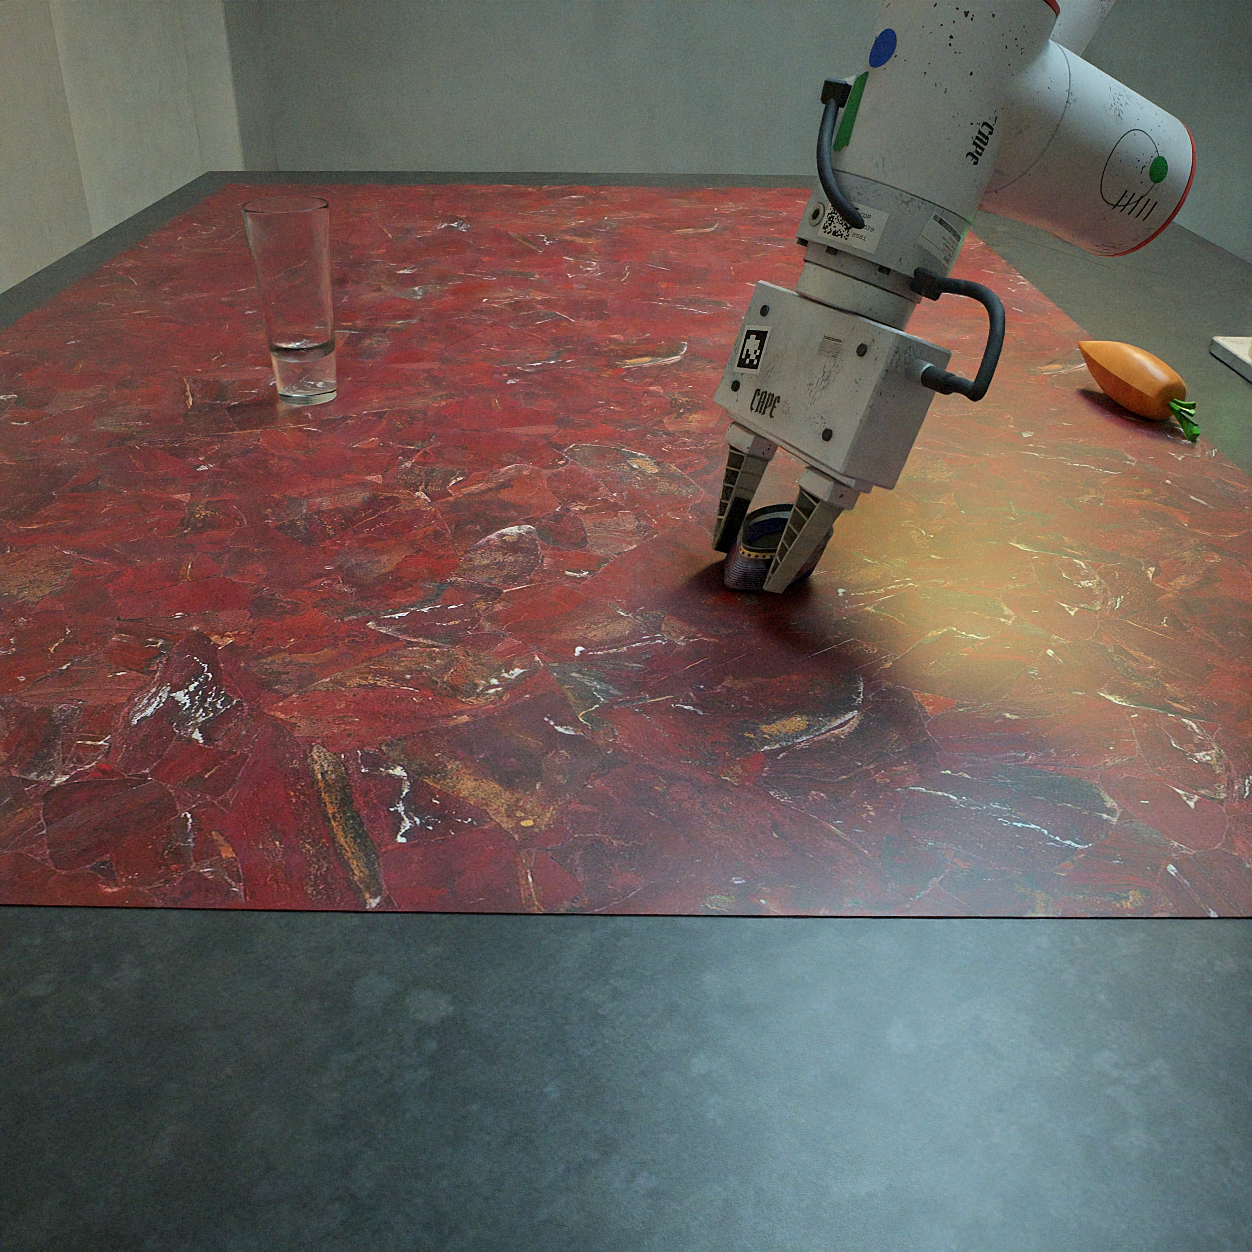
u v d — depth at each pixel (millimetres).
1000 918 431
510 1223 327
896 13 545
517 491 750
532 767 505
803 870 452
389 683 560
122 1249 319
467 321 1070
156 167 2377
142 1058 374
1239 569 668
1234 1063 375
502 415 866
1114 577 658
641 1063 375
